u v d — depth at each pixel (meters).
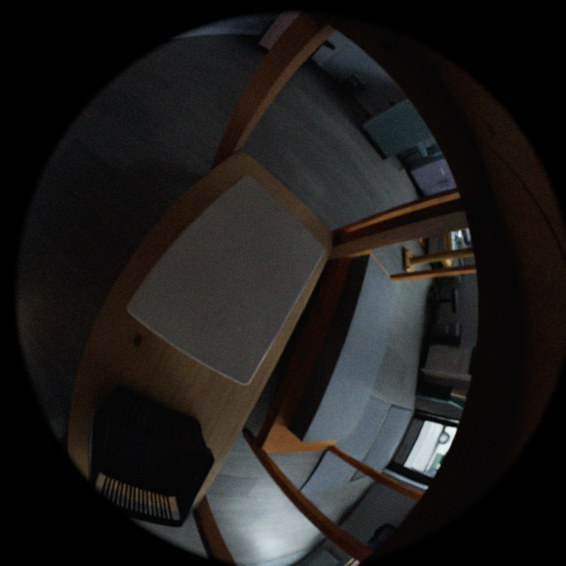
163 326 0.202
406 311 1.462
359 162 1.235
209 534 0.160
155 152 0.460
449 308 2.083
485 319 0.167
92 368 0.208
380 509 0.971
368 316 0.683
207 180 0.383
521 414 0.050
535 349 0.061
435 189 1.928
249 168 0.449
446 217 0.302
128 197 0.423
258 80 0.201
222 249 0.255
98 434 0.139
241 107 0.272
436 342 1.999
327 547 0.747
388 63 0.106
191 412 0.330
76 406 0.153
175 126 0.488
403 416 1.527
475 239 0.229
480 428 0.098
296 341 0.792
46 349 0.199
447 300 1.812
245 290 0.272
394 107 0.957
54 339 0.233
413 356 1.584
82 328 0.321
